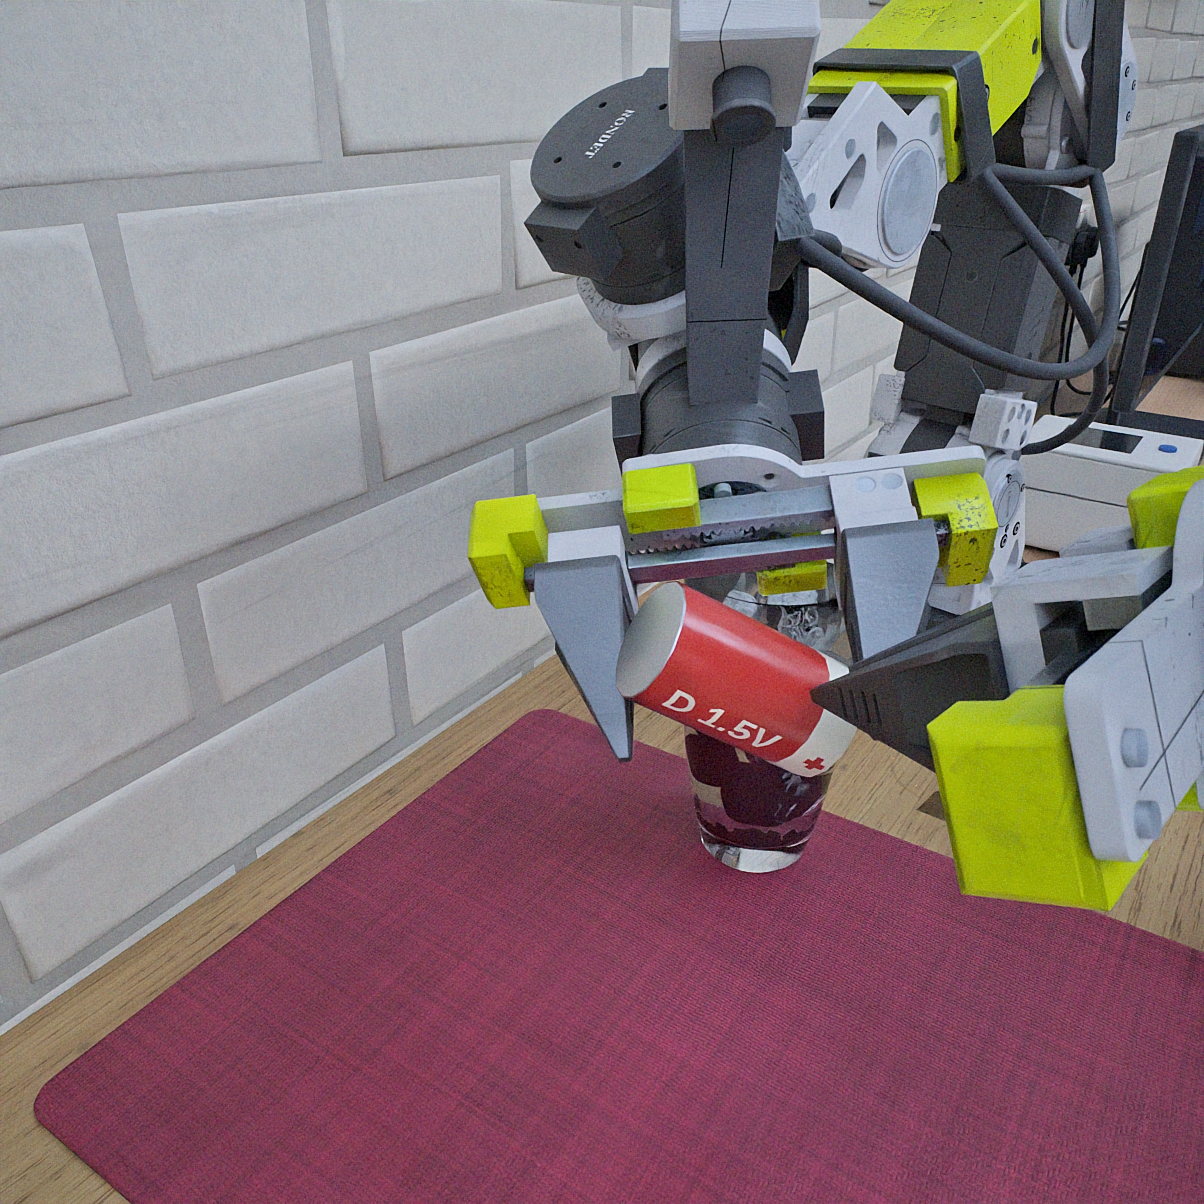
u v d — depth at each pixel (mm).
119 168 370
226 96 397
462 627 604
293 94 420
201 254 406
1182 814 530
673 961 443
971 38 411
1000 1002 422
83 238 366
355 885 484
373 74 449
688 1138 370
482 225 530
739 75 261
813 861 497
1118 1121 375
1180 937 456
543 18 526
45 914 424
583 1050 403
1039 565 213
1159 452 1117
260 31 401
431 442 539
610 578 306
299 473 474
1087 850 151
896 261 393
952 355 541
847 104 347
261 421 449
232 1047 405
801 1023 414
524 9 513
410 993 428
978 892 165
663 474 321
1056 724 151
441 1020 416
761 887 482
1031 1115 377
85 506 393
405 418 519
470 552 326
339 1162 363
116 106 364
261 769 502
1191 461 1094
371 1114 379
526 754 575
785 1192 352
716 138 271
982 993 426
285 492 470
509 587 336
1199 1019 414
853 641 301
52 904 425
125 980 438
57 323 366
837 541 317
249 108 406
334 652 525
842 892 479
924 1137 370
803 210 333
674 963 442
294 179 433
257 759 498
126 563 413
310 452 476
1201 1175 357
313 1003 424
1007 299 518
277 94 414
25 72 337
